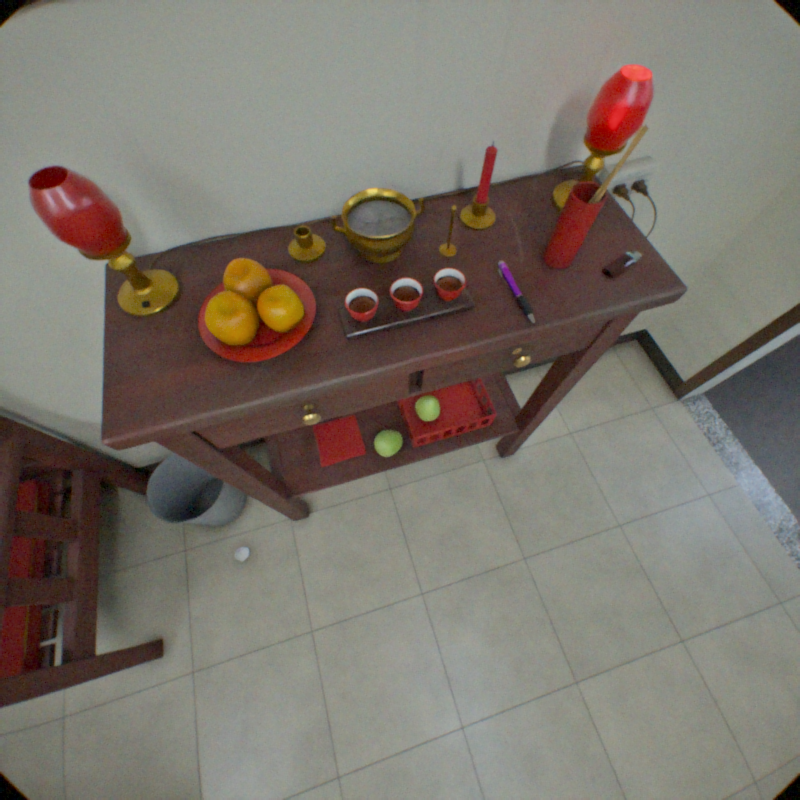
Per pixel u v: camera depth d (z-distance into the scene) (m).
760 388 1.731
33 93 0.493
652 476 1.558
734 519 1.485
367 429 1.325
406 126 0.665
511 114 0.702
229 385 0.586
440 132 0.692
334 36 0.532
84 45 0.469
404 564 1.416
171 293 0.651
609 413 1.678
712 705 1.236
